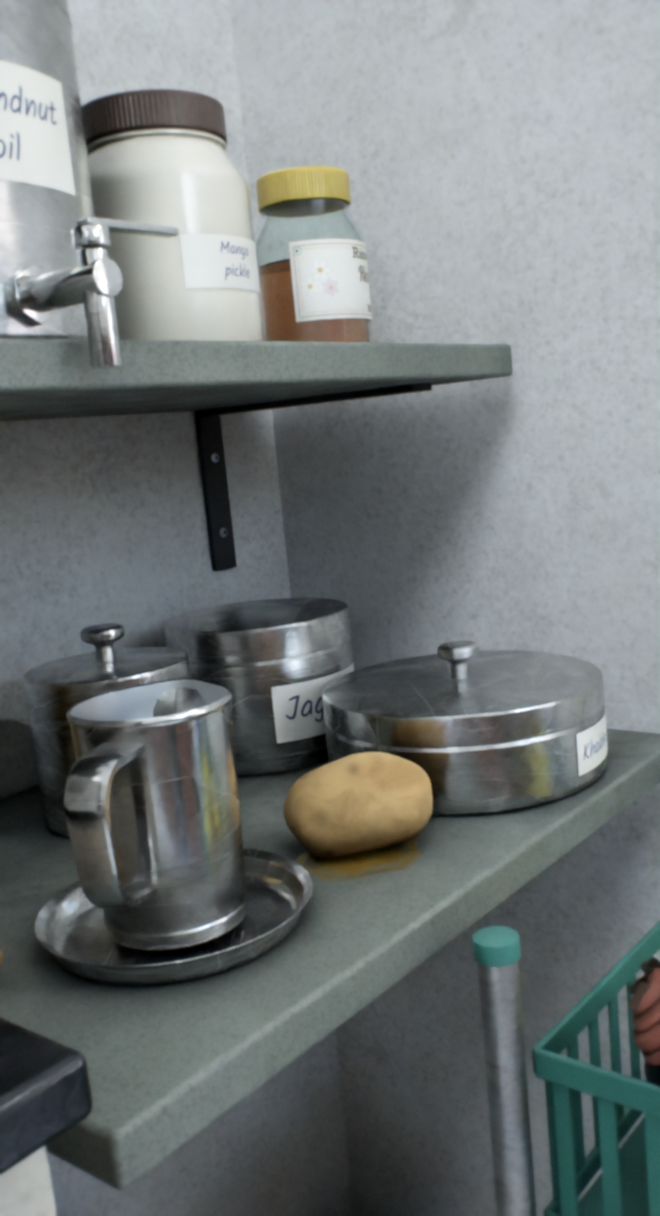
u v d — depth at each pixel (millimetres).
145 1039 415
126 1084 386
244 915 501
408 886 531
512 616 826
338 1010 449
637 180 706
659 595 751
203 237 625
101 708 512
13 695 741
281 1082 973
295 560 949
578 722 630
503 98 751
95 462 789
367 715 628
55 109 502
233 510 901
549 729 616
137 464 819
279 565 948
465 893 524
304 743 730
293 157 868
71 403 574
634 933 815
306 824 558
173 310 625
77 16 763
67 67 518
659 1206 479
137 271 622
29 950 500
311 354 589
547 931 862
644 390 730
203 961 452
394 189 817
